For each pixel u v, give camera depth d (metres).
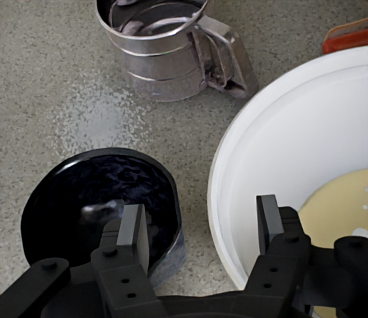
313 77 0.565
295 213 0.276
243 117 0.541
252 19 0.743
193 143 0.678
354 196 0.595
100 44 0.761
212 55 0.687
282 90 0.559
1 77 0.762
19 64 0.767
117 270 0.224
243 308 0.193
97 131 0.703
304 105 0.575
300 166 0.598
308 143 0.596
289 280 0.210
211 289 0.602
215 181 0.517
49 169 0.691
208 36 0.639
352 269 0.228
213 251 0.619
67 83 0.742
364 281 0.222
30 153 0.705
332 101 0.582
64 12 0.794
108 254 0.245
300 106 0.574
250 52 0.722
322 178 0.604
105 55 0.752
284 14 0.739
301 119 0.583
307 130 0.592
